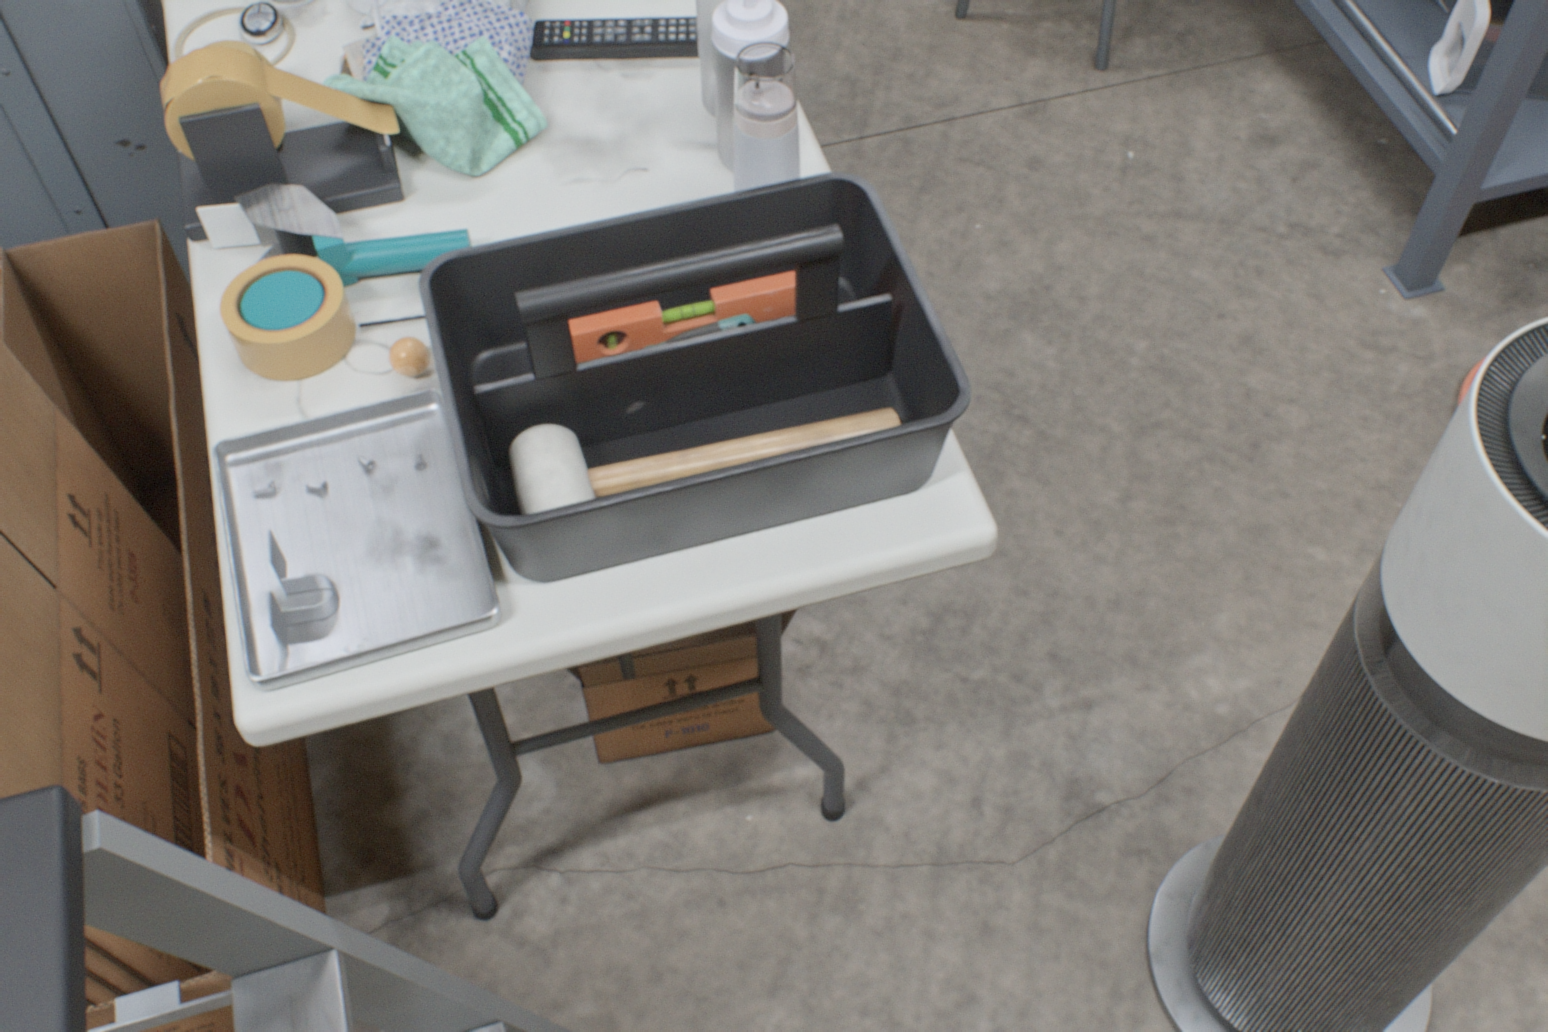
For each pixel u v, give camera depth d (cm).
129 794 157.3
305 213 137.1
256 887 108.1
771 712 160.9
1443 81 236.8
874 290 132.7
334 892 182.3
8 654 140.6
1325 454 220.5
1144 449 221.2
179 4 164.3
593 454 127.3
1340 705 124.7
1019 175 255.8
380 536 122.6
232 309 131.0
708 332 131.2
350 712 115.6
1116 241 246.4
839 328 125.3
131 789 158.2
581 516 112.6
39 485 159.5
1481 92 211.4
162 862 97.7
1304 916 143.2
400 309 137.7
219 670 155.1
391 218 144.7
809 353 126.7
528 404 121.6
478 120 145.0
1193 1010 171.4
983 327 235.6
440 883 182.9
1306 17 280.2
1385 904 133.9
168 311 174.5
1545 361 103.9
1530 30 199.8
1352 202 251.4
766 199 131.1
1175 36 277.3
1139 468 219.2
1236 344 233.1
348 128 149.0
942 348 119.9
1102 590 206.9
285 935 111.3
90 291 188.0
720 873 183.4
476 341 132.6
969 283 241.1
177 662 182.9
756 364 125.8
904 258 125.8
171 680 179.1
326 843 186.0
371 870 183.9
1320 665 131.9
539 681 199.1
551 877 183.2
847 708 196.5
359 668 115.7
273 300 131.6
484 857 168.0
